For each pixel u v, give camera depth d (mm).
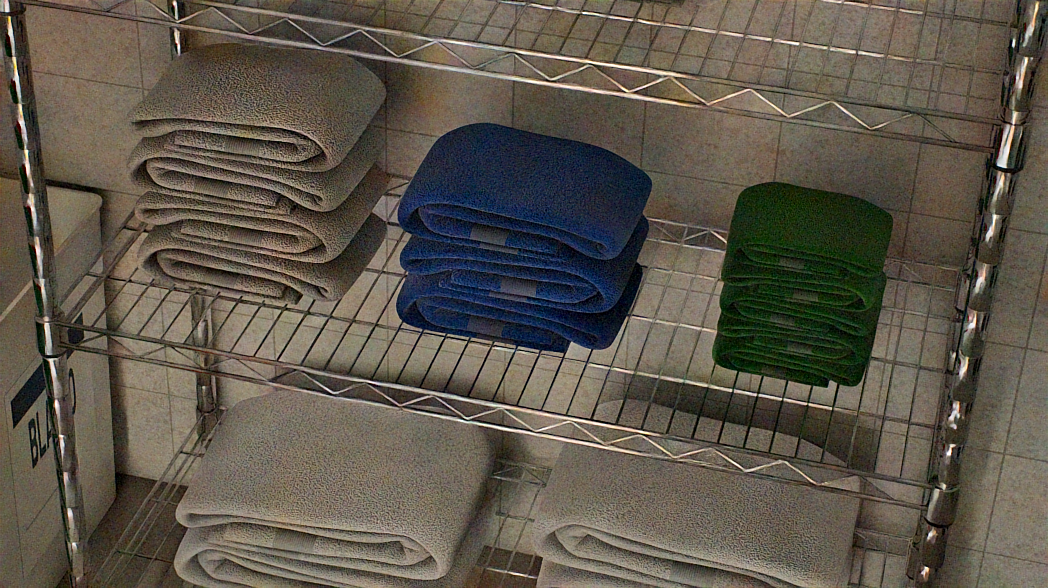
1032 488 2340
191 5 2275
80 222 2370
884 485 2392
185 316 2527
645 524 2107
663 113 2195
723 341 2017
